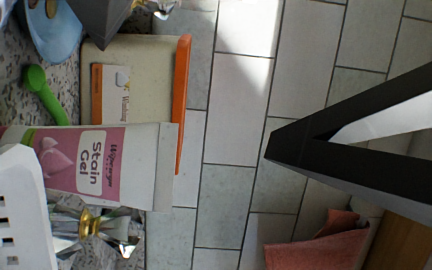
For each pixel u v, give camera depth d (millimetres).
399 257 611
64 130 205
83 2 58
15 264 191
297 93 571
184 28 522
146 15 500
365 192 80
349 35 534
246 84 562
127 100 398
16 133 198
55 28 288
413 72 83
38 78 255
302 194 654
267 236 693
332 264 614
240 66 550
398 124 87
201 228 678
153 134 217
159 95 396
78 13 66
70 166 200
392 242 642
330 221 612
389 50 545
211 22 520
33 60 270
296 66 552
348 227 629
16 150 146
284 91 569
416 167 69
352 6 515
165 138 217
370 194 79
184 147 604
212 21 519
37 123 291
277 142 109
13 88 242
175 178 629
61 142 200
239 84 562
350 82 566
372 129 91
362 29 530
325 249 615
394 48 545
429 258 493
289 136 106
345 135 95
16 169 158
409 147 621
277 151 107
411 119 85
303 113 586
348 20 524
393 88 85
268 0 509
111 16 64
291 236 699
